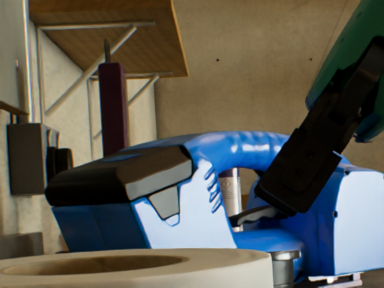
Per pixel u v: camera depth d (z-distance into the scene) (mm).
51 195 717
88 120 2054
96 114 2200
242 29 4445
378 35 588
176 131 4426
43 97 1501
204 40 4431
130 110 3102
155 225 697
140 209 686
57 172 1264
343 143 580
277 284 600
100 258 493
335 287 912
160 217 701
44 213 1476
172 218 712
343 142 580
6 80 1086
